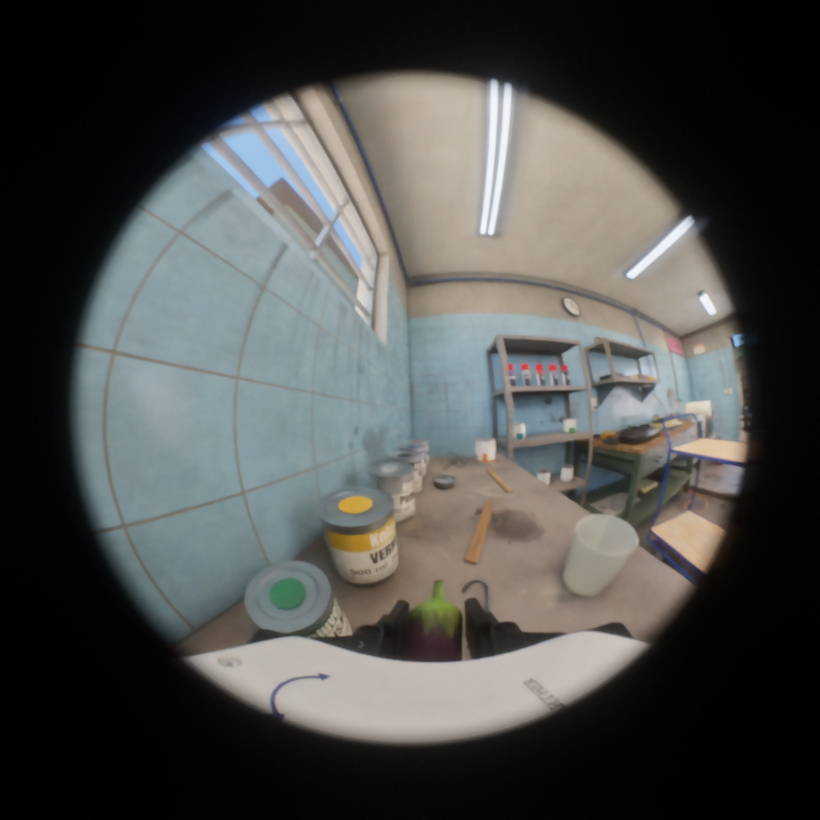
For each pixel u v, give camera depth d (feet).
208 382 0.298
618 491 2.059
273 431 0.608
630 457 1.279
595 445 2.380
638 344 2.346
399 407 3.104
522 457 3.618
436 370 4.241
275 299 0.548
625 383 2.620
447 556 0.635
